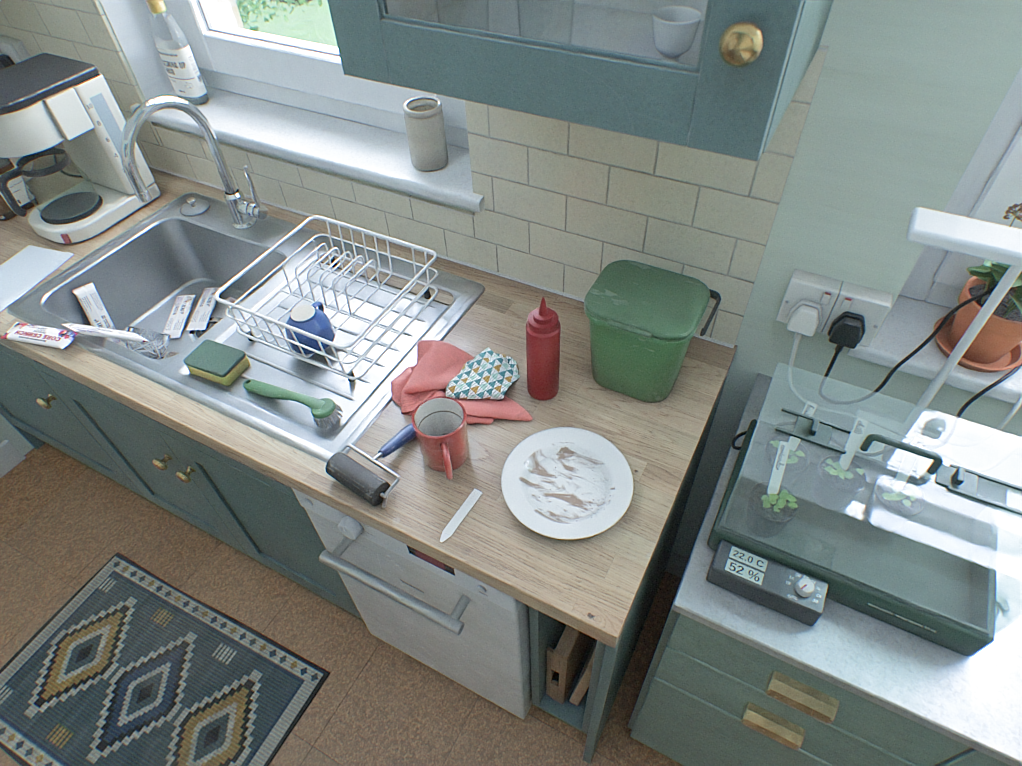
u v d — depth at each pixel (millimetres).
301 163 1407
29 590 1850
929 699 811
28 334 1230
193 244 1554
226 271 1561
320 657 1699
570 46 621
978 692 815
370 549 1156
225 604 1805
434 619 1055
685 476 1055
